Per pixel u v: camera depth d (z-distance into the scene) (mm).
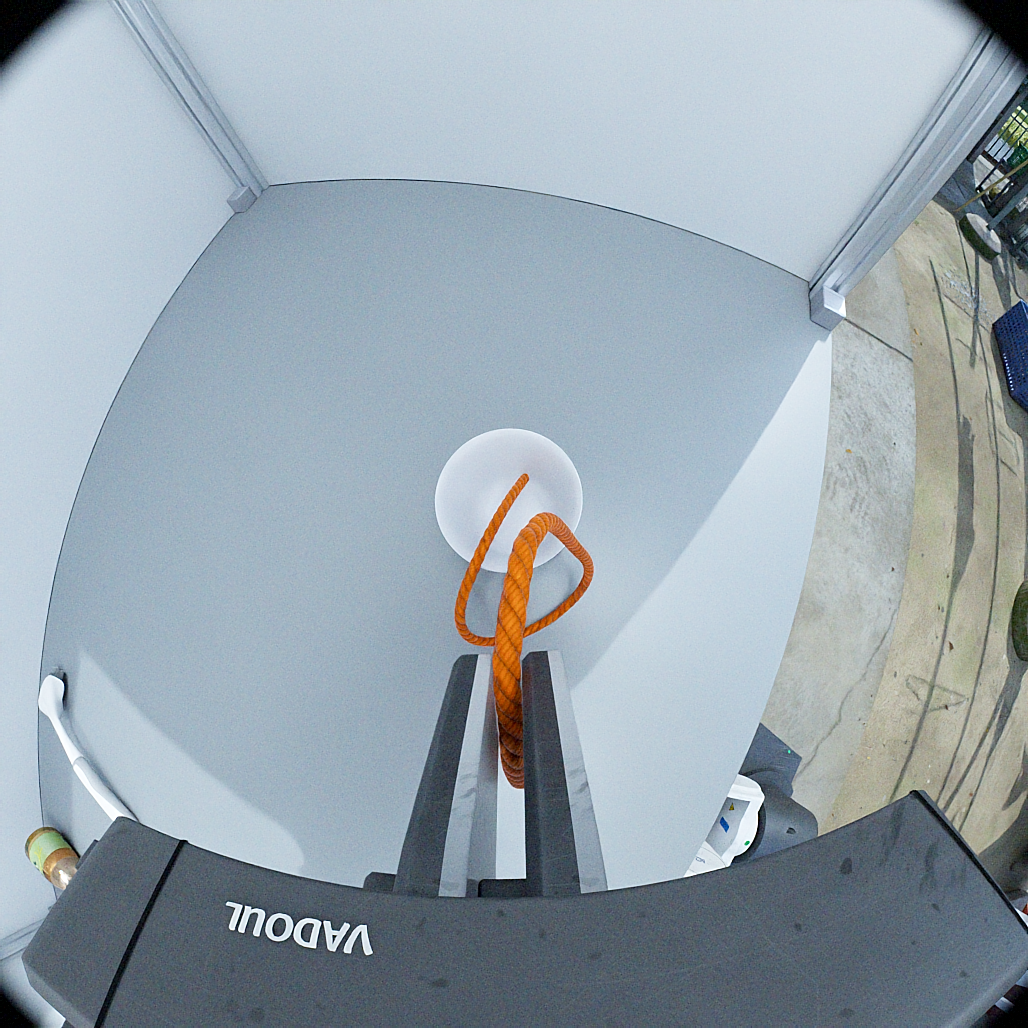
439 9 152
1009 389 931
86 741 275
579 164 290
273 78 217
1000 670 774
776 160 204
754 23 104
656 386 293
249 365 328
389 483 295
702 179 257
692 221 307
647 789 244
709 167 242
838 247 243
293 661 277
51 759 274
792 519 268
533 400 297
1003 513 869
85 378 295
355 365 316
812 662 879
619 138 248
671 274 311
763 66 133
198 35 137
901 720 811
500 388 301
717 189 260
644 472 282
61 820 257
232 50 169
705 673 255
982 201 1178
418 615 277
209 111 241
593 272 316
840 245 239
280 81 222
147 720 276
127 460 327
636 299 308
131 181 226
